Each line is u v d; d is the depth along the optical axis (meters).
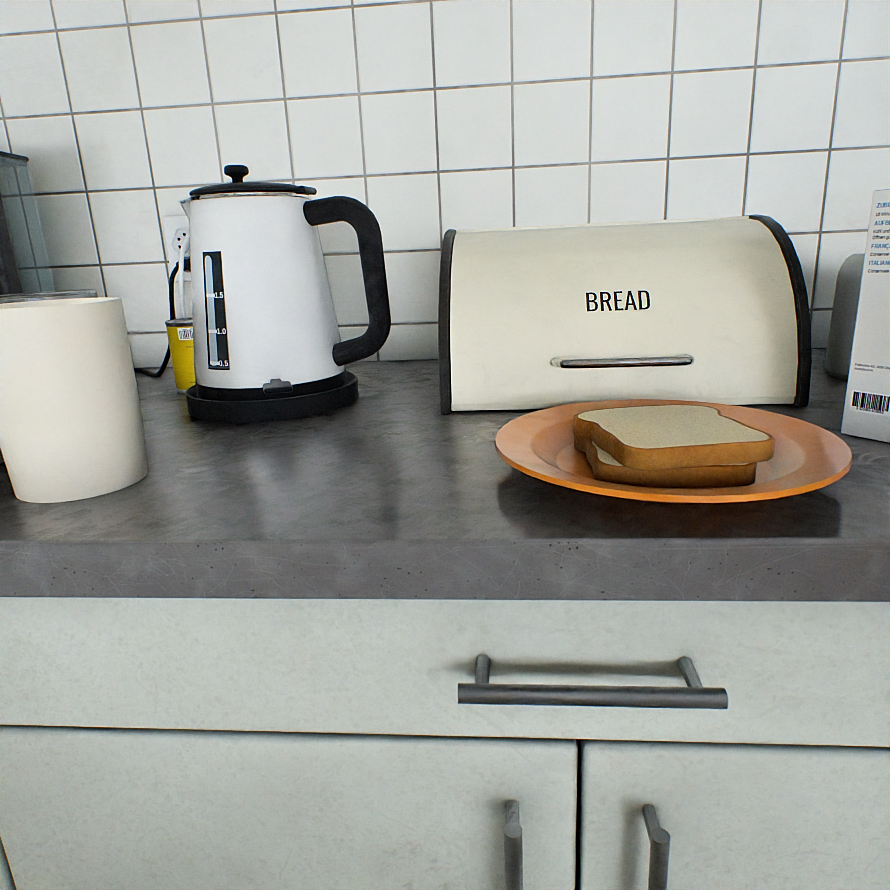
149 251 0.940
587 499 0.409
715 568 0.352
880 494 0.396
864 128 0.819
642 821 0.453
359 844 0.481
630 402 0.559
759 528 0.358
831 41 0.795
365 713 0.447
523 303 0.624
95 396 0.439
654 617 0.407
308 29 0.840
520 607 0.413
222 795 0.479
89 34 0.864
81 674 0.458
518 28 0.820
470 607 0.416
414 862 0.482
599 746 0.441
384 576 0.370
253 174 0.897
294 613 0.429
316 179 0.892
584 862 0.469
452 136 0.862
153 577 0.383
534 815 0.460
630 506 0.395
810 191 0.845
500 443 0.457
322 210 0.632
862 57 0.797
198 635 0.440
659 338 0.606
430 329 0.938
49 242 0.949
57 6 0.857
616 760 0.441
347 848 0.483
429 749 0.451
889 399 0.482
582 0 0.805
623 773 0.443
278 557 0.372
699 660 0.413
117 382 0.452
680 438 0.415
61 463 0.437
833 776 0.430
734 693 0.418
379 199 0.893
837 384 0.684
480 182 0.876
